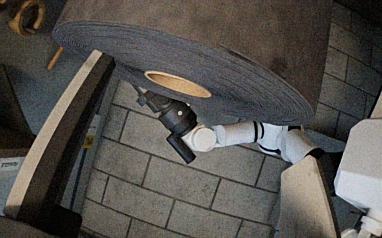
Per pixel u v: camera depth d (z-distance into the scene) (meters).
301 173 0.110
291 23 0.166
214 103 0.360
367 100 1.576
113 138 1.597
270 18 0.156
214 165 1.572
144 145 1.590
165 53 0.194
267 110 0.282
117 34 0.178
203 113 1.596
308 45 0.181
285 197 0.112
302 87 0.182
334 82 1.591
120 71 0.339
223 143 0.776
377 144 0.369
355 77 1.590
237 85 0.220
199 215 1.551
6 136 0.446
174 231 1.551
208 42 0.150
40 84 0.805
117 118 1.605
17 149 0.410
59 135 0.052
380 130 0.376
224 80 0.219
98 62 0.075
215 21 0.151
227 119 1.590
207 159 1.576
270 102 0.239
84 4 0.168
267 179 1.558
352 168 0.406
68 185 1.277
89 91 0.065
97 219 1.562
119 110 1.608
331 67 1.600
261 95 0.225
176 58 0.198
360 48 1.605
